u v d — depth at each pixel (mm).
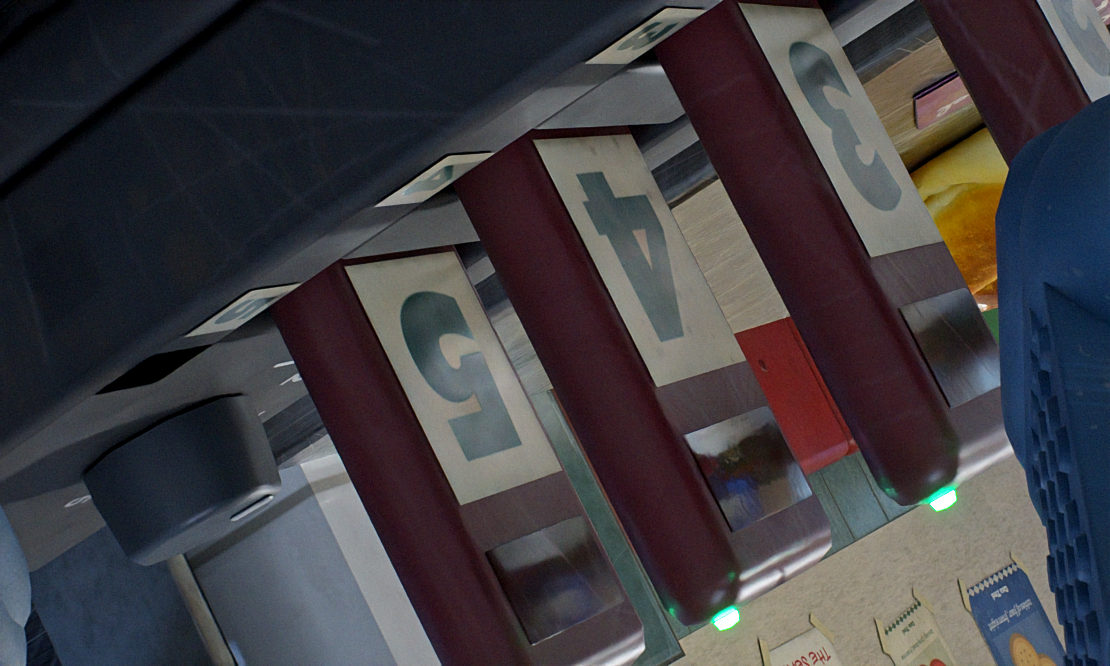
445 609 358
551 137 363
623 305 354
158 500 396
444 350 383
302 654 676
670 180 583
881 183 357
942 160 738
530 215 351
